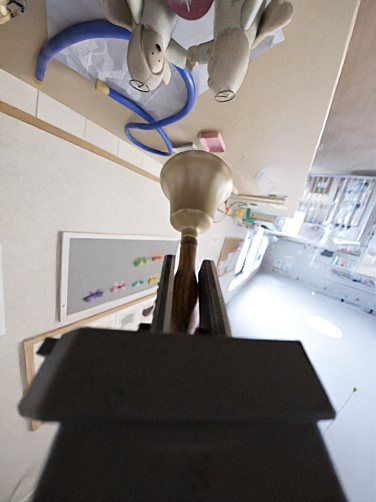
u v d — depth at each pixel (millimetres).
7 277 373
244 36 97
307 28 131
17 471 530
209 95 242
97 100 315
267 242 5657
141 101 290
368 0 459
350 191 2060
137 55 108
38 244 405
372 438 1113
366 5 473
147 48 107
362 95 805
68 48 203
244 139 339
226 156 443
